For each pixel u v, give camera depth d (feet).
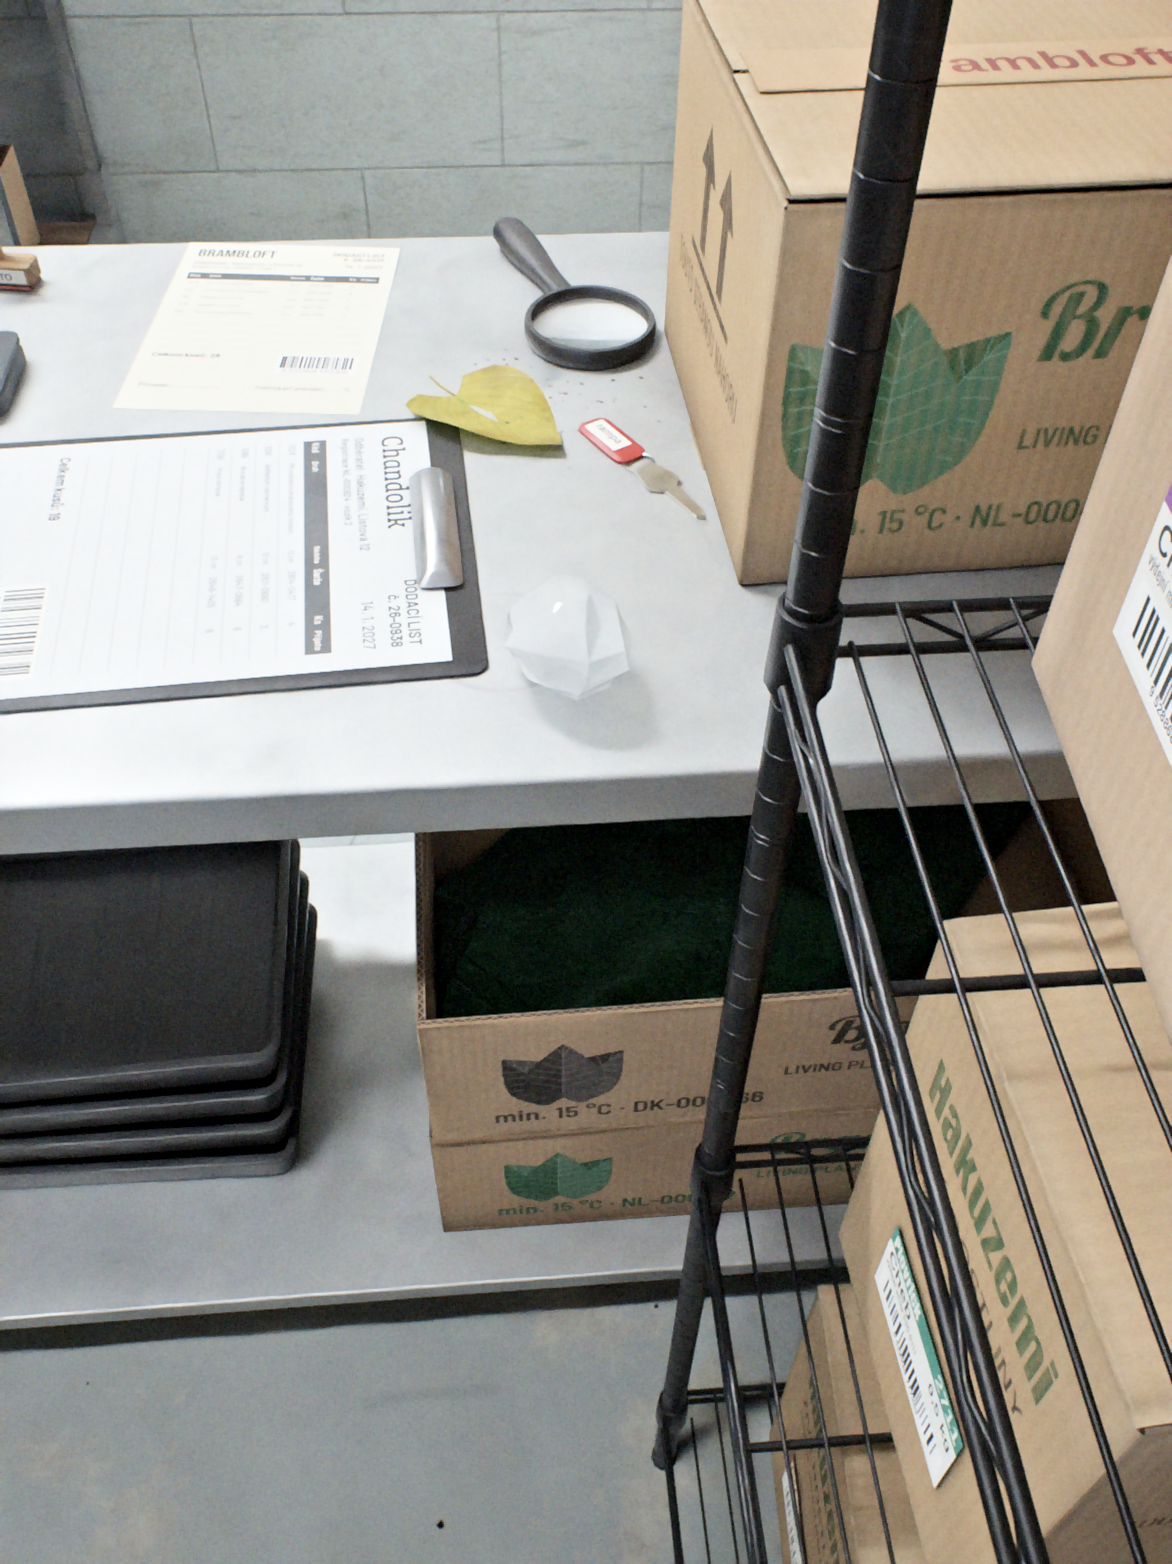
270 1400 4.090
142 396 2.713
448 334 2.893
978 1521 1.910
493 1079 3.104
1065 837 3.896
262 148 7.796
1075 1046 1.693
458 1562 3.807
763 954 2.091
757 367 2.070
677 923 3.721
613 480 2.545
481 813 2.075
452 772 2.038
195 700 2.134
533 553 2.395
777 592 2.331
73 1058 3.529
